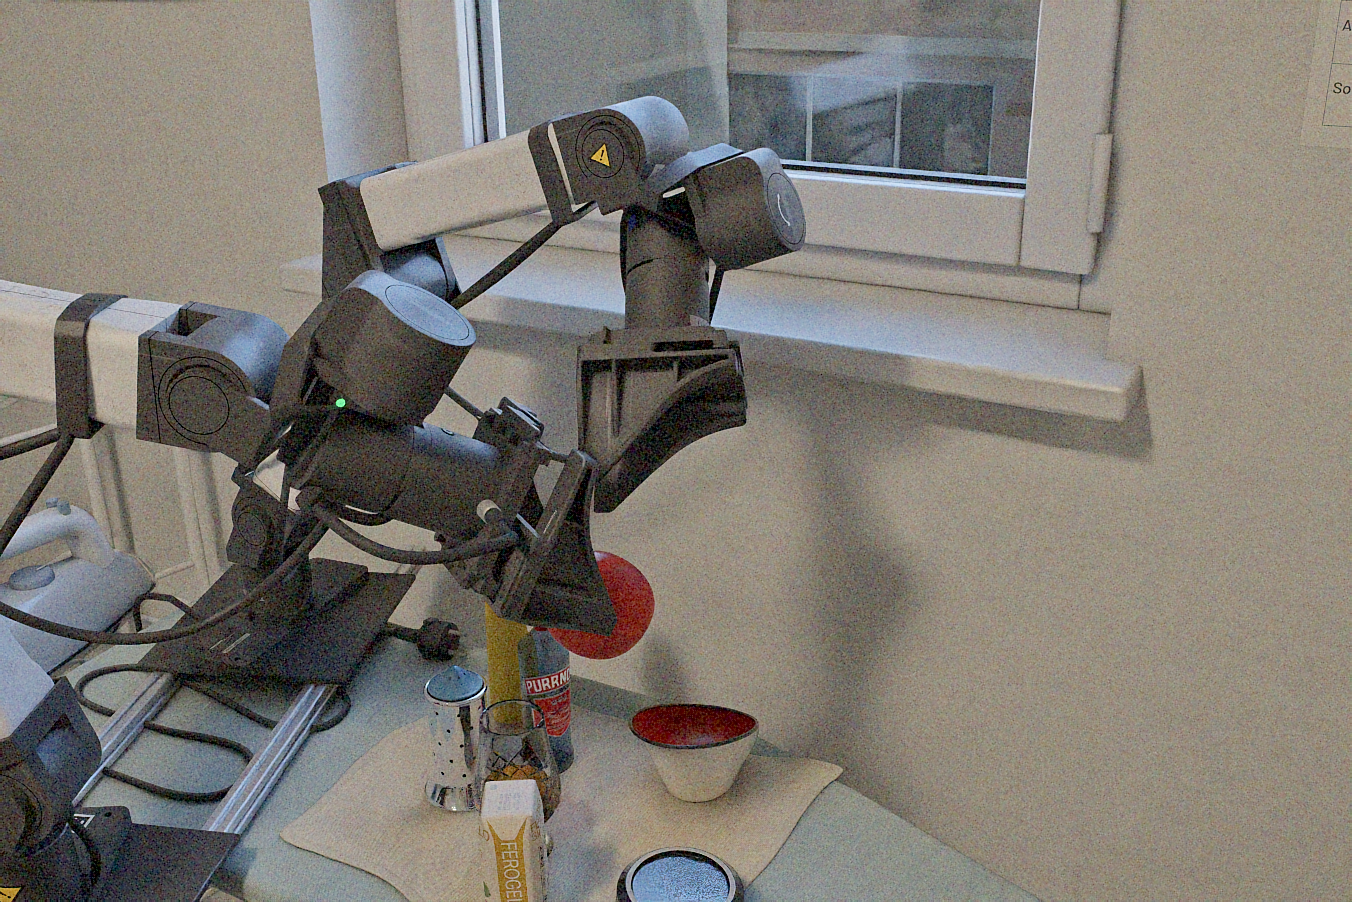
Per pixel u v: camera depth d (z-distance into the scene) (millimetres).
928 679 1177
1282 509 966
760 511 1206
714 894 833
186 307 691
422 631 1170
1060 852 1170
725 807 973
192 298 1505
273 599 1162
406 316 642
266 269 1425
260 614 1173
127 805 985
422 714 1098
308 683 1107
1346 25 837
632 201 840
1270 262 912
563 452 1301
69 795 782
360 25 1334
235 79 1352
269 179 1376
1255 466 966
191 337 654
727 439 1197
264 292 1440
